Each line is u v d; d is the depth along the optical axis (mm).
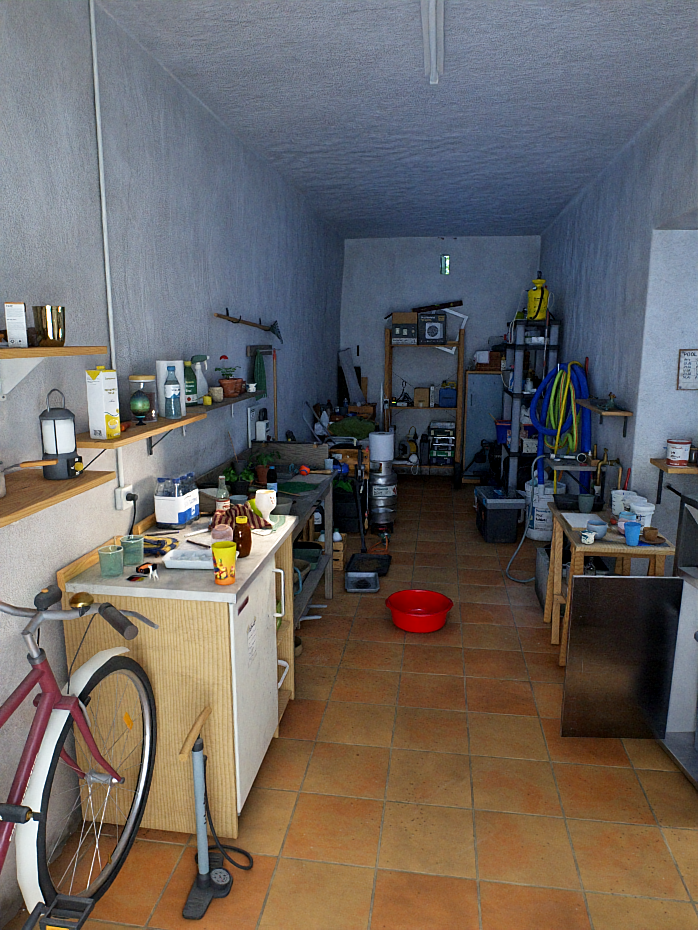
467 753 2689
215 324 3587
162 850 2171
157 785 2226
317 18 2399
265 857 2143
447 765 2612
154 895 1991
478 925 1888
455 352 7849
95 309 2336
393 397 7703
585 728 2708
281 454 4199
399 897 1987
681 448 3390
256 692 2401
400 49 2656
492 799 2416
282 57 2737
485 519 5459
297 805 2386
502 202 5655
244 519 2345
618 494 3466
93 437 2114
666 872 2073
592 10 2328
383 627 3871
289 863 2118
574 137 3821
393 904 1962
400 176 4786
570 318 5619
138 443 2706
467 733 2829
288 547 2943
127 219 2549
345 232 7319
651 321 3540
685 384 3567
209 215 3436
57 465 1772
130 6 2302
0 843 1355
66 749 2231
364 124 3601
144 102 2656
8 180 1835
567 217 5827
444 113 3418
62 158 2097
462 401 7951
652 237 3462
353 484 5433
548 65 2804
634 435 3682
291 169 4584
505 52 2677
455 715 2964
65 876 2059
